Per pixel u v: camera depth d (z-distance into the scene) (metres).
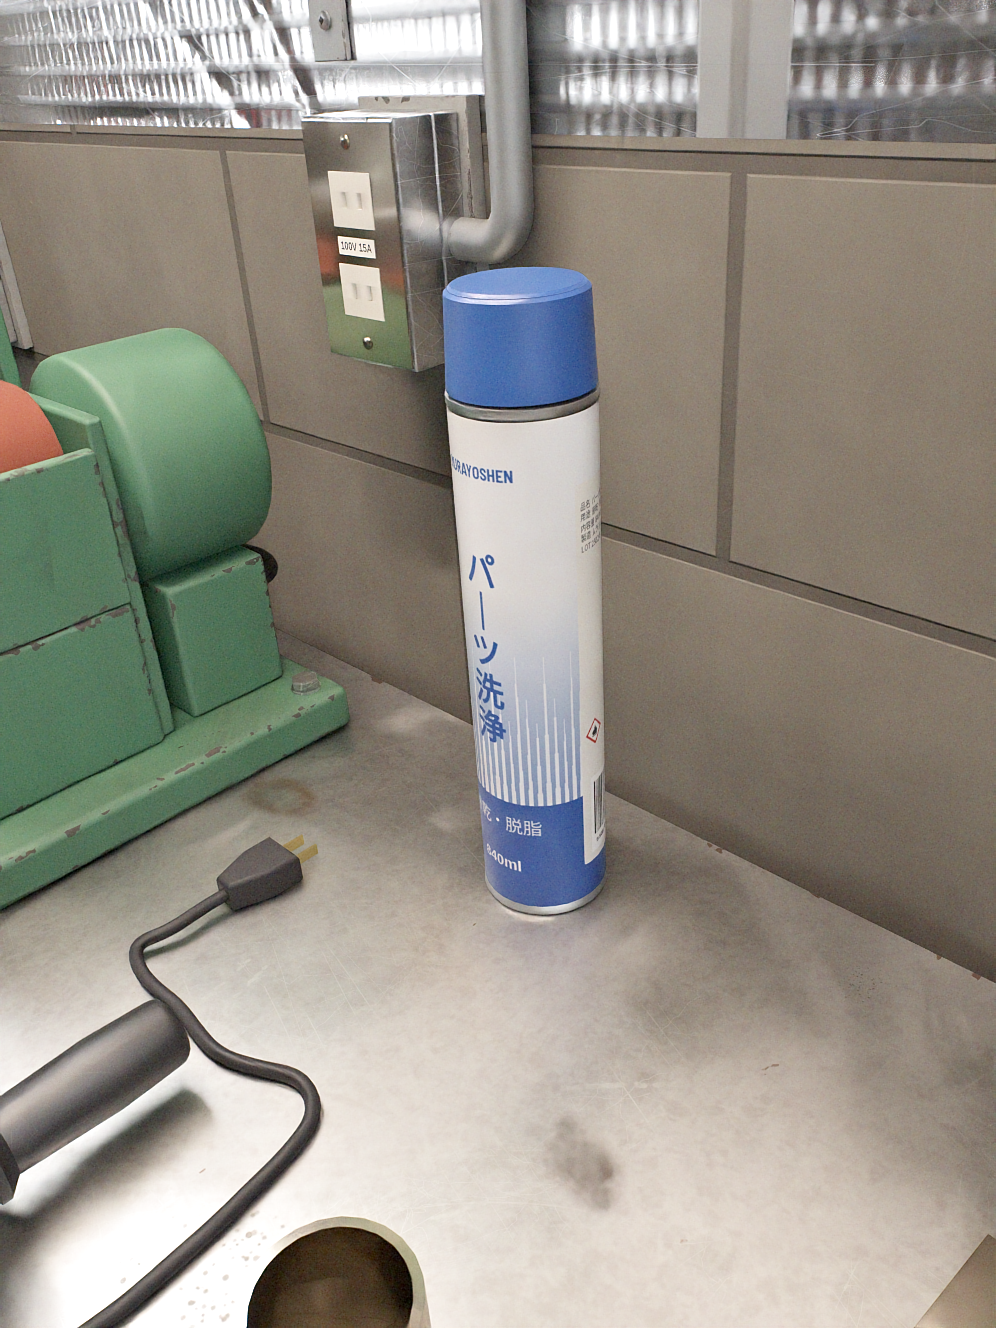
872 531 0.530
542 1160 0.474
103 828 0.659
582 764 0.562
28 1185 0.478
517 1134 0.485
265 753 0.730
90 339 1.011
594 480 0.500
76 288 0.991
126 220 0.888
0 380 0.659
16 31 0.892
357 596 0.868
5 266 1.058
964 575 0.506
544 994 0.554
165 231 0.855
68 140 0.902
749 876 0.620
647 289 0.566
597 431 0.494
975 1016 0.526
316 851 0.647
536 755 0.551
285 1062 0.527
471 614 0.531
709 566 0.608
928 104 0.438
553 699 0.536
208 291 0.846
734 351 0.544
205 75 0.747
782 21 0.465
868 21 0.442
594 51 0.533
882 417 0.504
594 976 0.562
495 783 0.571
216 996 0.566
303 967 0.580
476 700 0.557
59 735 0.660
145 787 0.675
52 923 0.620
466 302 0.454
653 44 0.510
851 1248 0.432
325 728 0.761
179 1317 0.424
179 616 0.702
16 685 0.631
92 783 0.680
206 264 0.834
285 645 0.886
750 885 0.614
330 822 0.684
